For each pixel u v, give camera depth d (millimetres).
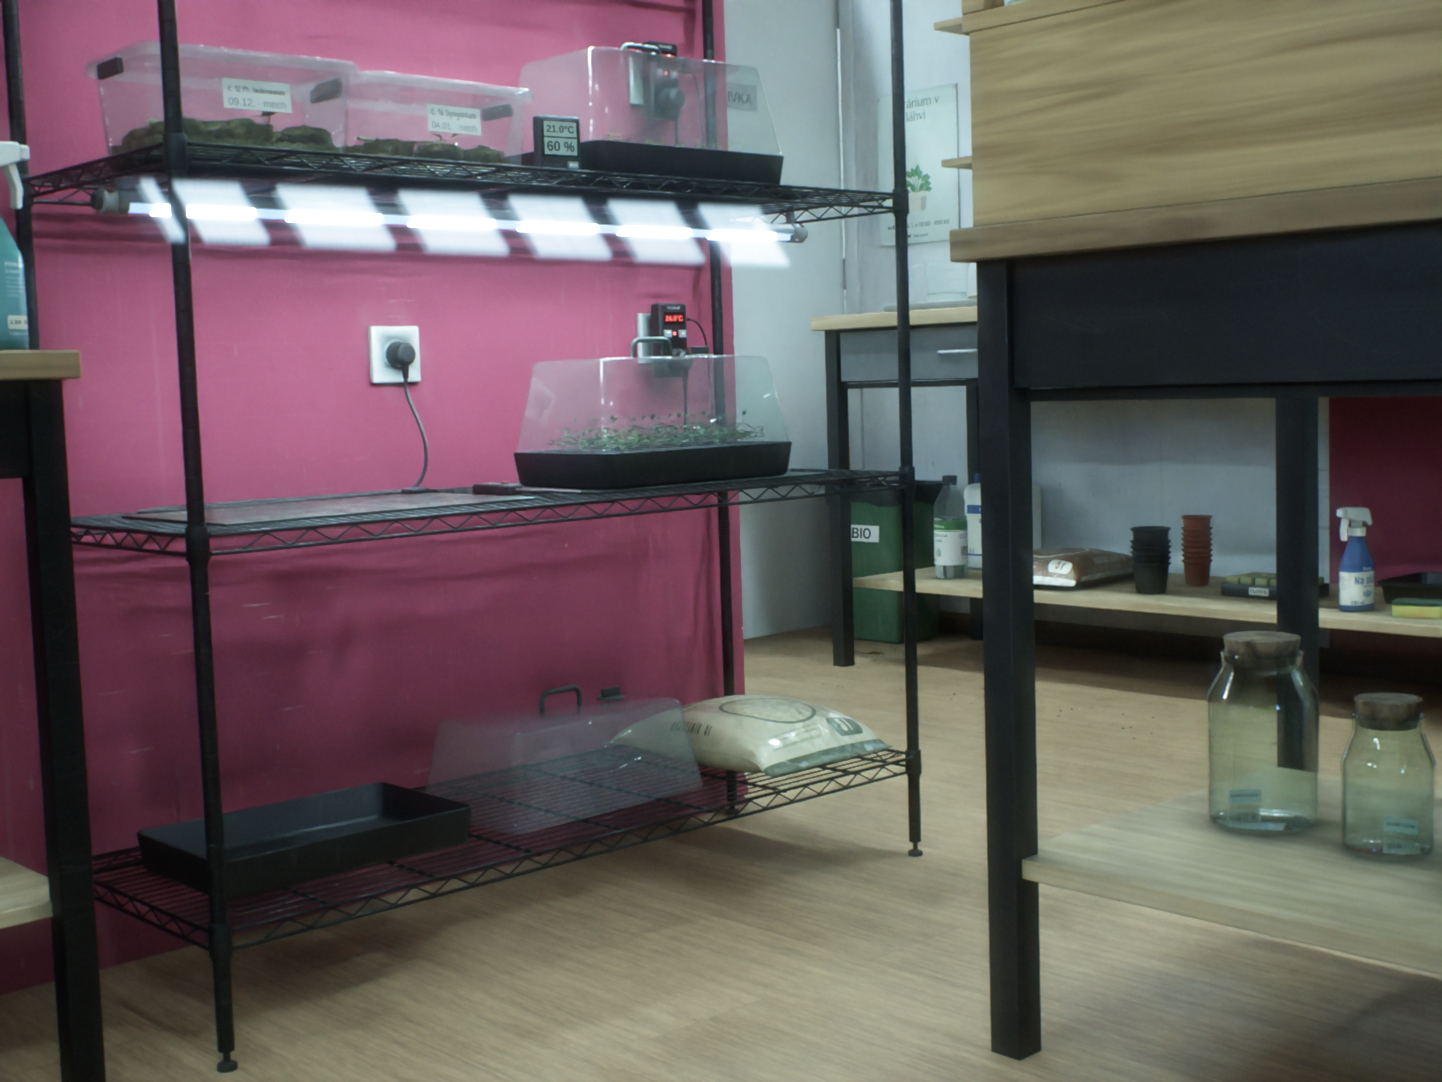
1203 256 1698
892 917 2457
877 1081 1888
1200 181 1665
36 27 2232
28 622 2256
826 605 5309
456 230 2674
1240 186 1635
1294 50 1585
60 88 2256
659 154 2448
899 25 2656
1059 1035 2003
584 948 2364
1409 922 1664
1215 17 1640
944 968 2240
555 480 2504
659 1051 1992
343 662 2571
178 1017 2149
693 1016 2099
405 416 2626
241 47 2423
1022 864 1919
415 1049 2021
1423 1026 1996
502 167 2172
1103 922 2406
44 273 2252
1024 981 1932
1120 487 4657
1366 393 1611
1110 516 4687
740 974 2241
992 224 1847
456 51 2661
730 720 2684
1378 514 4142
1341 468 4200
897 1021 2062
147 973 2317
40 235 2246
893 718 3877
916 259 5101
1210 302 1697
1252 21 1613
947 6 4945
